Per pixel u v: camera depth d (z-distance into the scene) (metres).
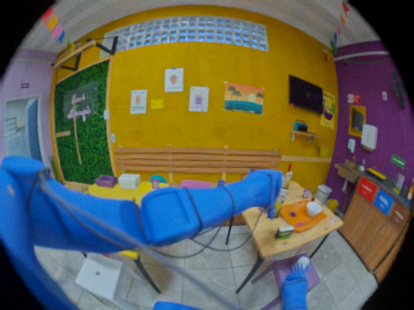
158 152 1.660
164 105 1.479
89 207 0.128
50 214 0.074
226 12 1.029
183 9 1.003
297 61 1.250
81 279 0.345
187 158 1.651
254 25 1.128
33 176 0.064
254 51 1.253
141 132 1.573
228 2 0.893
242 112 1.521
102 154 1.632
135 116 1.505
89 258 0.528
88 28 0.825
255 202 0.316
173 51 1.256
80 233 0.100
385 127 0.451
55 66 0.661
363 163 0.979
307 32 0.987
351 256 0.579
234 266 1.015
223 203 0.257
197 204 0.230
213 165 1.686
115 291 0.393
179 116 1.527
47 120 1.317
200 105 1.491
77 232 0.098
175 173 1.755
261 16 1.015
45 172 0.090
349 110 1.173
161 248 1.204
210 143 1.638
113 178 1.020
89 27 0.815
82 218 0.110
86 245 0.103
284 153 1.693
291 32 1.068
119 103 1.437
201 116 1.533
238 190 0.293
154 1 0.801
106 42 1.134
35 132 1.126
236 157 1.658
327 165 1.779
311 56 1.183
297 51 1.188
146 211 0.208
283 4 0.617
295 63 1.265
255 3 0.798
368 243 0.405
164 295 0.694
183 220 0.201
